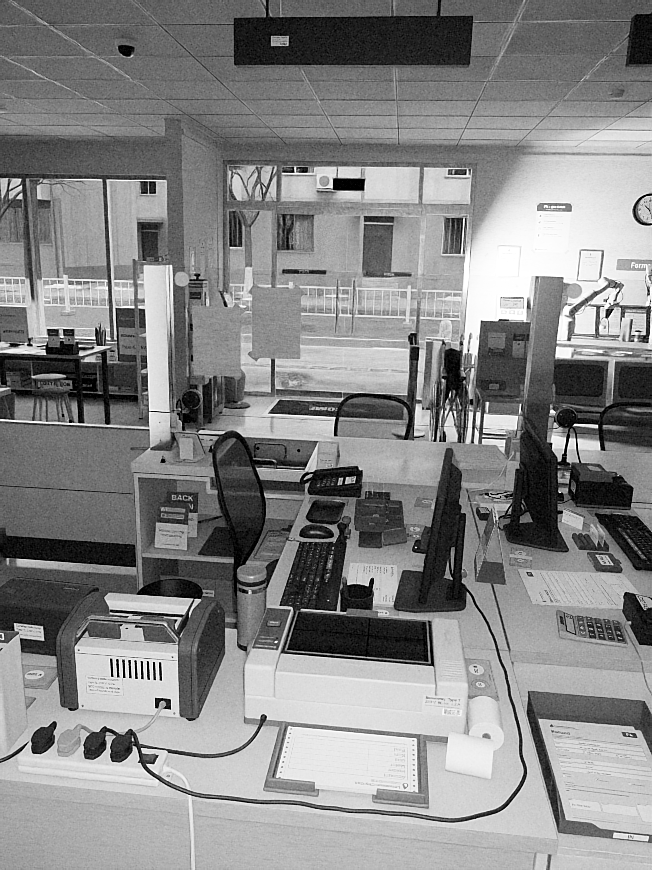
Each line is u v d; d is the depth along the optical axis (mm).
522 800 1182
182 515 3055
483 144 7165
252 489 2673
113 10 3403
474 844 1123
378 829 1136
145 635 1350
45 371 8172
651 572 2061
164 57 4216
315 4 3248
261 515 2736
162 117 6145
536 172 7258
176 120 6193
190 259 6661
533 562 2108
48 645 1547
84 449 3536
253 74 4566
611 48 3803
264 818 1156
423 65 2713
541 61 4092
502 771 1247
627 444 3976
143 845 1226
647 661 1602
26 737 1302
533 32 3568
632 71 4256
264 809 1152
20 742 1289
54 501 3626
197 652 1317
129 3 3301
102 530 3637
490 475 2871
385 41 2695
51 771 1202
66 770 1202
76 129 6898
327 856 1188
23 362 8310
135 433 3484
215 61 4276
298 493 2895
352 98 5197
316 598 1804
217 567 3338
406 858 1171
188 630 1347
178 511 3058
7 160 7833
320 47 2725
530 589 1927
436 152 7318
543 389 2849
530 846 1112
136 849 1230
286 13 3380
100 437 3510
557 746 1465
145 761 1200
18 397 7825
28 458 3583
